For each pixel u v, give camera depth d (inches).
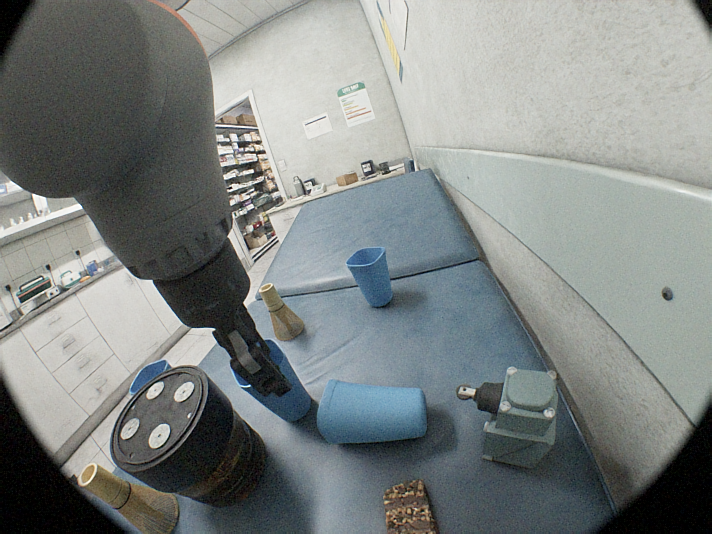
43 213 29.63
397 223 25.73
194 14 53.44
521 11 4.98
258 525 3.46
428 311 13.63
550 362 8.59
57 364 20.88
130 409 4.66
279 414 7.88
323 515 3.98
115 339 39.21
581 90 4.24
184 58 3.34
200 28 62.25
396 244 22.69
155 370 8.59
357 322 14.84
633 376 3.12
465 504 3.49
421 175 34.18
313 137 90.97
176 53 3.07
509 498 3.13
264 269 109.62
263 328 16.72
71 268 40.59
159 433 3.86
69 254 40.84
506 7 5.57
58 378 19.57
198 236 4.79
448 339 10.92
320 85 84.02
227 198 6.10
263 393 5.79
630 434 2.47
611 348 4.31
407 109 53.28
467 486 4.04
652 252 2.70
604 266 4.41
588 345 5.59
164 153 3.67
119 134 2.32
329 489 4.98
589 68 3.61
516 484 3.45
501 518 2.64
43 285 27.89
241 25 72.73
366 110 84.89
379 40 59.37
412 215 26.04
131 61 2.02
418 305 14.52
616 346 4.09
